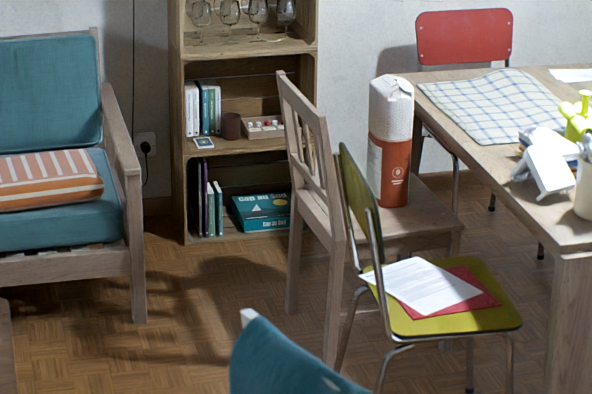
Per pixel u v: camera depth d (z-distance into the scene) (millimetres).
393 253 3671
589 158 2962
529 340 3950
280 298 4198
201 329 3997
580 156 3042
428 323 3153
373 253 2990
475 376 3751
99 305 4128
